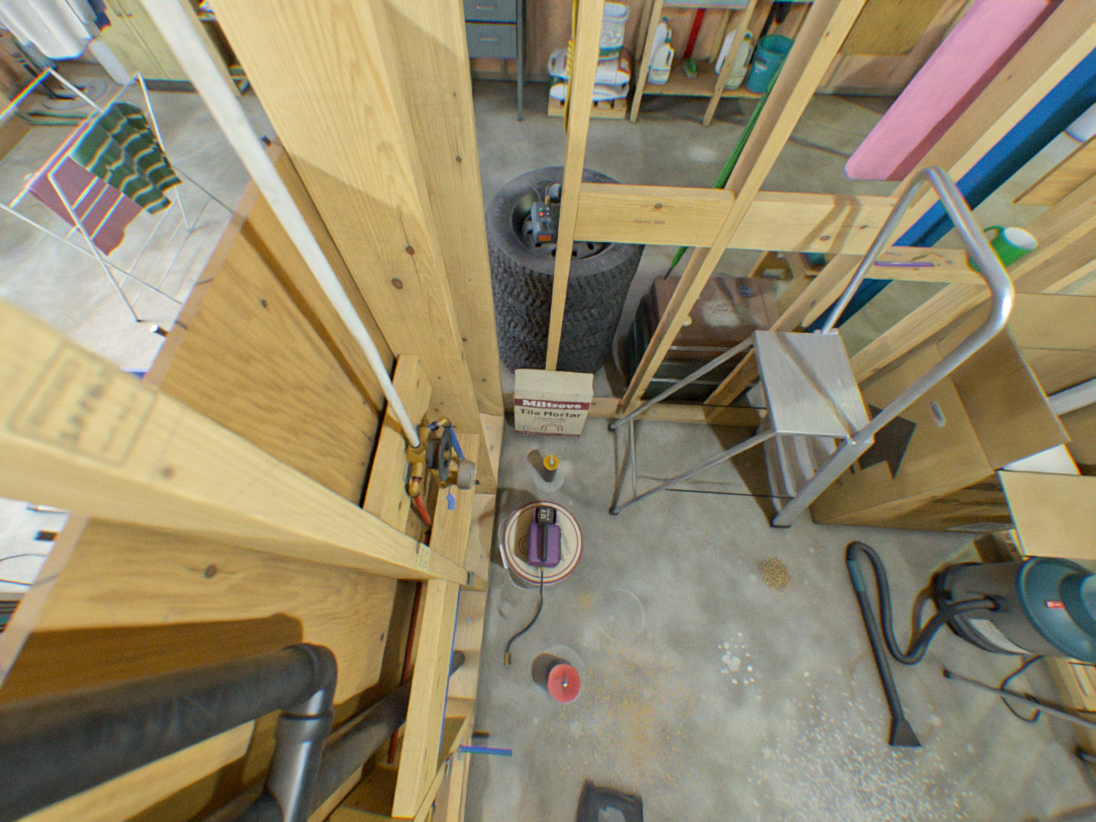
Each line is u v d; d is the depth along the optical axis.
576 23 0.765
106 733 0.204
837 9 0.645
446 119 0.794
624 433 2.033
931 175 0.733
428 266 0.599
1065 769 1.473
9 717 0.174
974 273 1.099
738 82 2.950
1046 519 1.085
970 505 1.430
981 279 1.114
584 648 1.629
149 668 0.328
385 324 0.735
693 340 1.691
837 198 0.956
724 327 1.710
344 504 0.347
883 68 3.177
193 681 0.267
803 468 1.490
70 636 0.269
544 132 3.109
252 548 0.429
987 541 1.817
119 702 0.217
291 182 0.470
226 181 2.843
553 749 1.489
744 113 3.232
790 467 1.497
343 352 0.620
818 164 2.960
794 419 1.080
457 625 1.625
